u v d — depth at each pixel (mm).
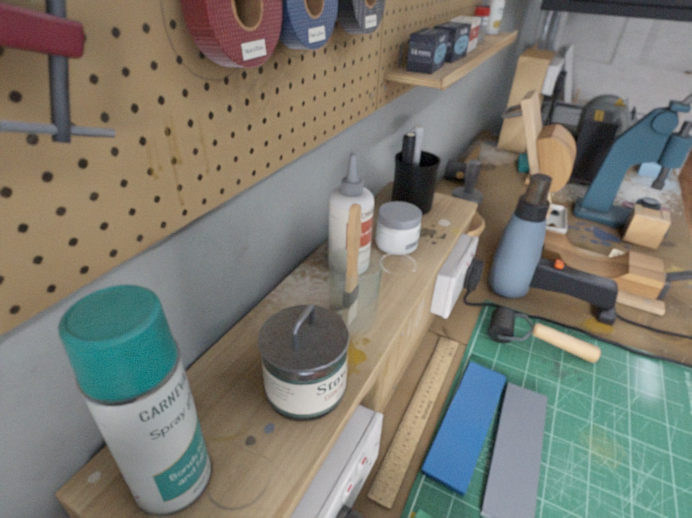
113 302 279
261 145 472
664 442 612
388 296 596
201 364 490
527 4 1833
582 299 813
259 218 559
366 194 580
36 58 257
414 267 652
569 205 1190
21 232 279
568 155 797
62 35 234
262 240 581
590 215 1116
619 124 1288
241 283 567
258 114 452
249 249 560
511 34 1025
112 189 328
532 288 888
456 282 699
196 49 358
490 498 531
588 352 713
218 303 536
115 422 284
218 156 418
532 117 799
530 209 759
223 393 459
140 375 271
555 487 555
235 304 569
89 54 283
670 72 2160
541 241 792
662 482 565
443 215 784
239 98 420
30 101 261
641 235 1023
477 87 1460
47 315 342
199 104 378
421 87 961
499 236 1047
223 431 423
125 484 379
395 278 629
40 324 339
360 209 456
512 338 729
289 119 504
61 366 367
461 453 578
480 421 618
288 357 399
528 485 546
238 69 407
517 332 781
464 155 1458
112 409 276
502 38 1008
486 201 1193
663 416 647
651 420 640
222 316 552
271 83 456
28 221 281
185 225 446
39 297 303
